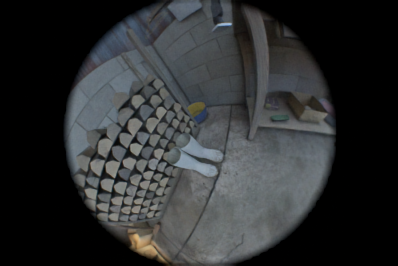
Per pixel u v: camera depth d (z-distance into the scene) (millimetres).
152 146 395
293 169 202
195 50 422
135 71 326
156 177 370
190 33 267
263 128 505
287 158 271
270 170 311
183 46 395
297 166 189
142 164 306
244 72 441
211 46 357
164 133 458
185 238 173
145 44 293
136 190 248
